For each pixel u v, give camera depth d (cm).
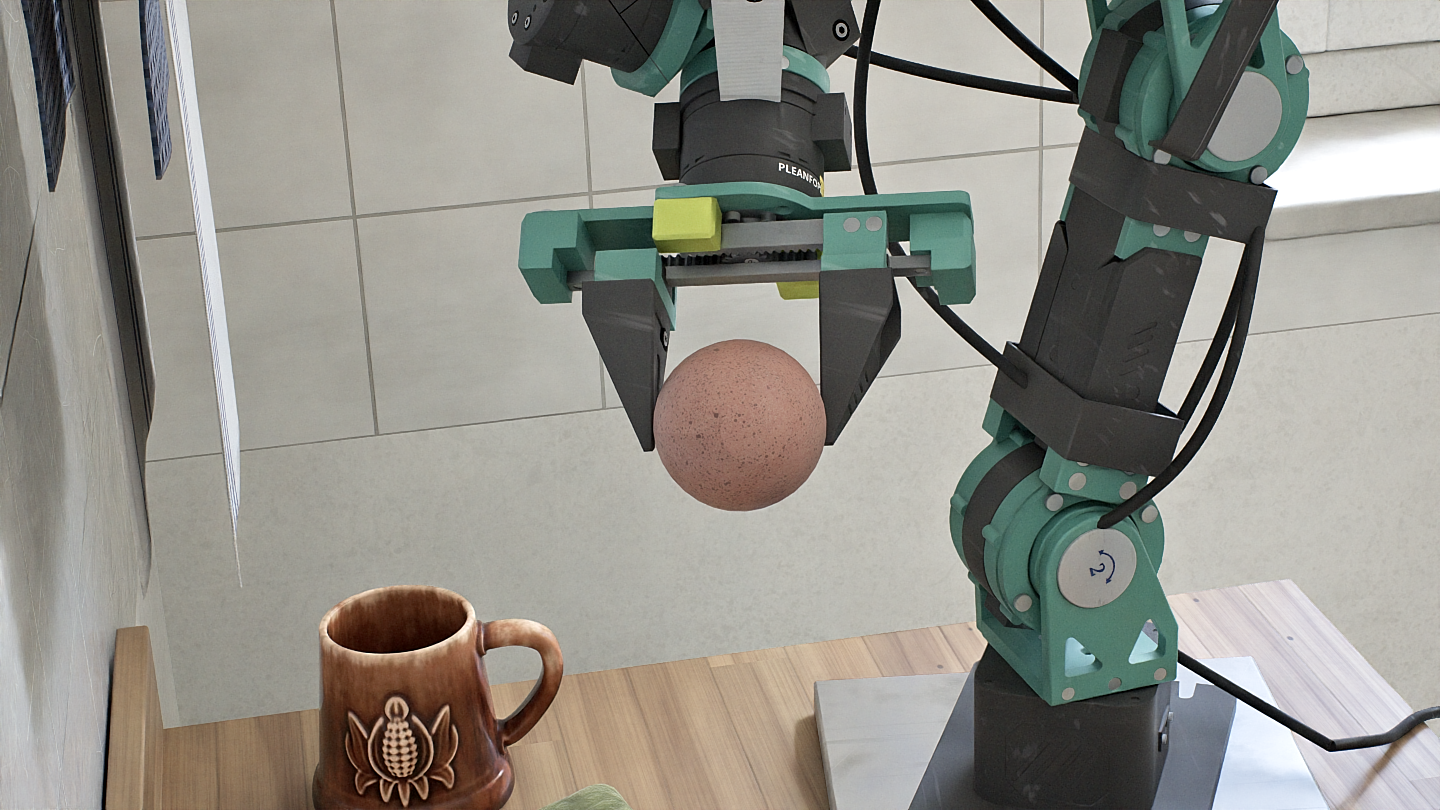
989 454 106.8
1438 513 178.3
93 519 118.3
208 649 163.2
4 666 80.3
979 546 105.0
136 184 150.7
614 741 120.7
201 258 91.2
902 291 163.4
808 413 82.4
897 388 166.0
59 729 93.9
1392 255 169.7
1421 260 170.3
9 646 82.1
